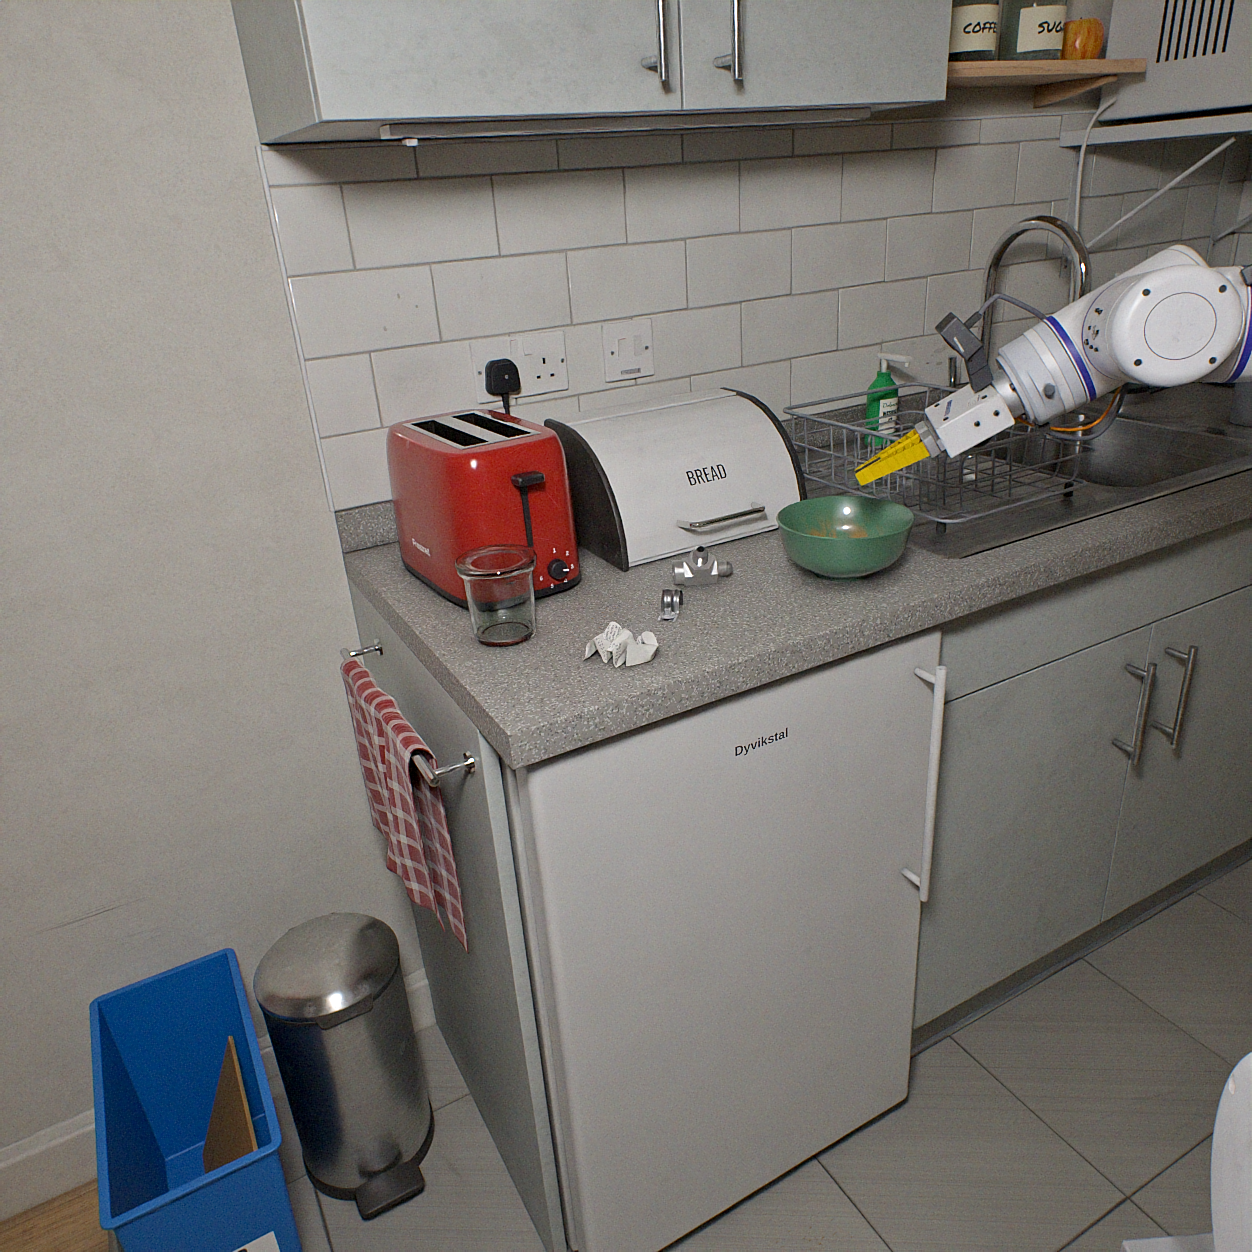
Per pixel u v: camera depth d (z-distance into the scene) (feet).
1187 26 5.243
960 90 5.386
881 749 3.872
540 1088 3.909
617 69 3.370
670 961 3.674
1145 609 4.588
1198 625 4.870
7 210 3.514
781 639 3.368
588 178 4.487
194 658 4.362
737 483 4.264
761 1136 4.360
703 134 4.694
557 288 4.588
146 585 4.160
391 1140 4.680
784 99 3.722
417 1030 5.653
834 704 3.647
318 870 5.034
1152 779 5.165
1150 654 4.742
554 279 4.567
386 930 4.639
